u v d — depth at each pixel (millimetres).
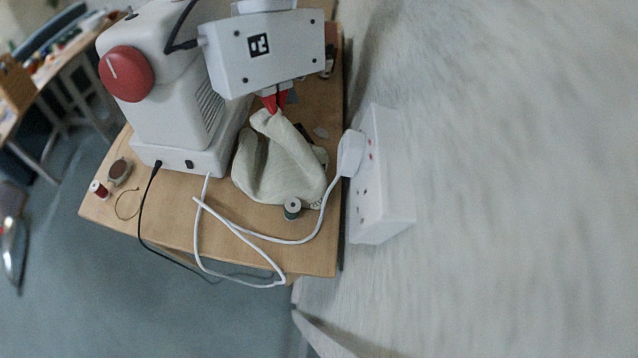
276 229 357
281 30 193
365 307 228
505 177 82
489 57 89
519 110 71
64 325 621
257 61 200
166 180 372
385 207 168
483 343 68
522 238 66
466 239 106
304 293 761
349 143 229
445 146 140
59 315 637
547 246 51
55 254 798
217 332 835
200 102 248
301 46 220
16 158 730
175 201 356
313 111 501
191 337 801
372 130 217
